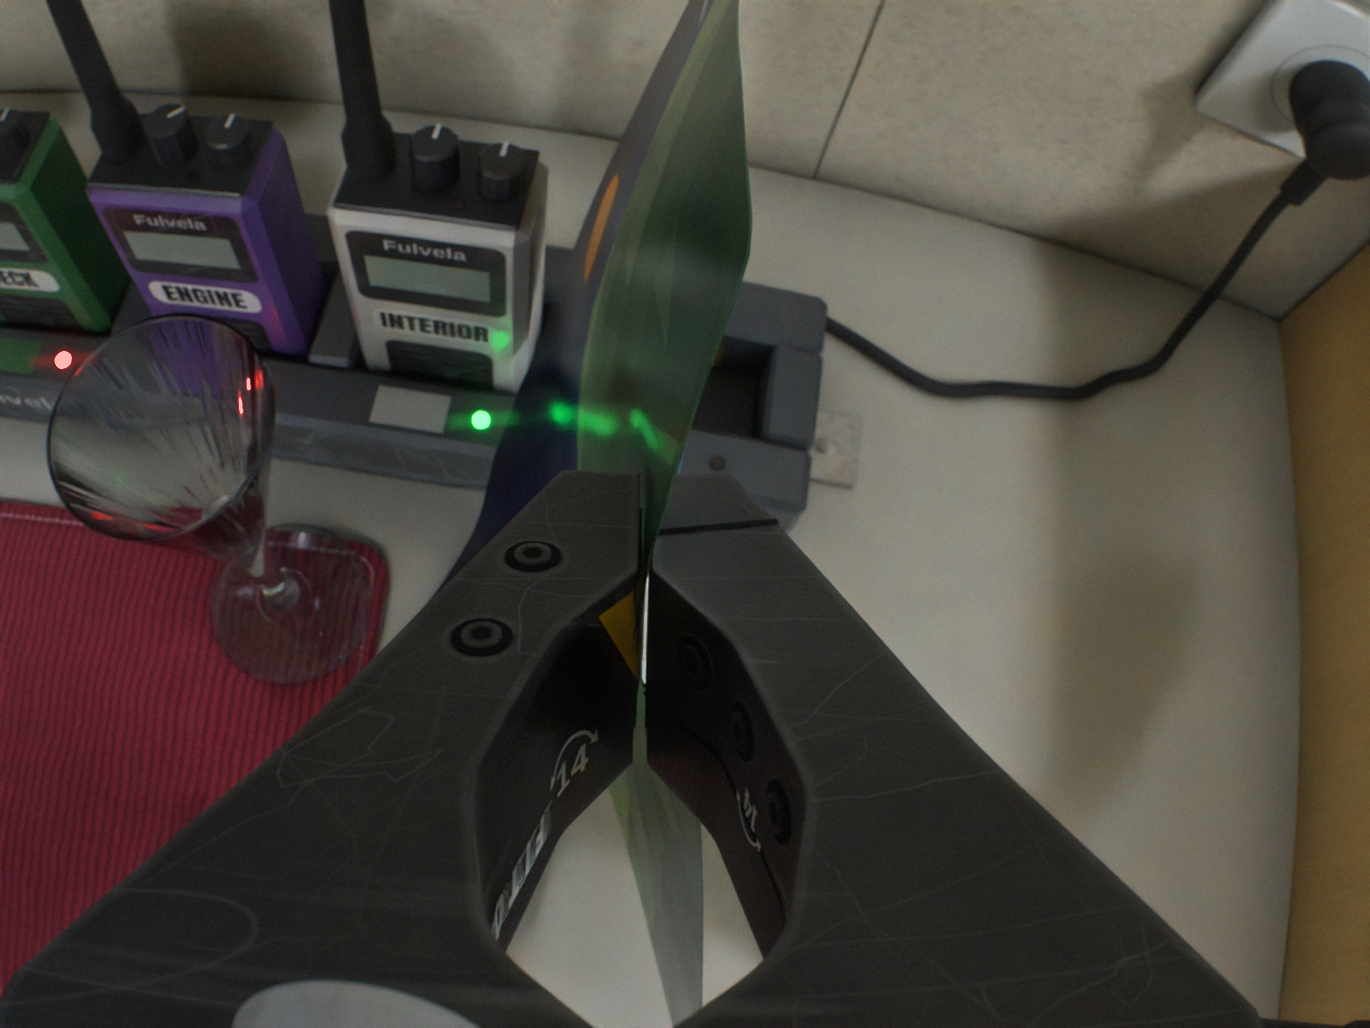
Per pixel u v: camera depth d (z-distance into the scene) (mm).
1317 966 371
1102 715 412
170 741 368
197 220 293
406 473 399
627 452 146
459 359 364
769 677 93
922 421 436
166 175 283
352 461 393
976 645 414
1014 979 67
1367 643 383
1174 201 422
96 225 338
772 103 421
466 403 373
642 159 212
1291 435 460
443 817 78
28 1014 60
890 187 461
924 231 461
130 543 385
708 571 106
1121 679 417
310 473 403
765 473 378
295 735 85
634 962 370
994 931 70
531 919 370
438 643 96
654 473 113
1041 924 71
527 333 349
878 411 434
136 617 378
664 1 372
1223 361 465
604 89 428
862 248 455
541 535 111
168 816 362
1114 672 417
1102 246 467
